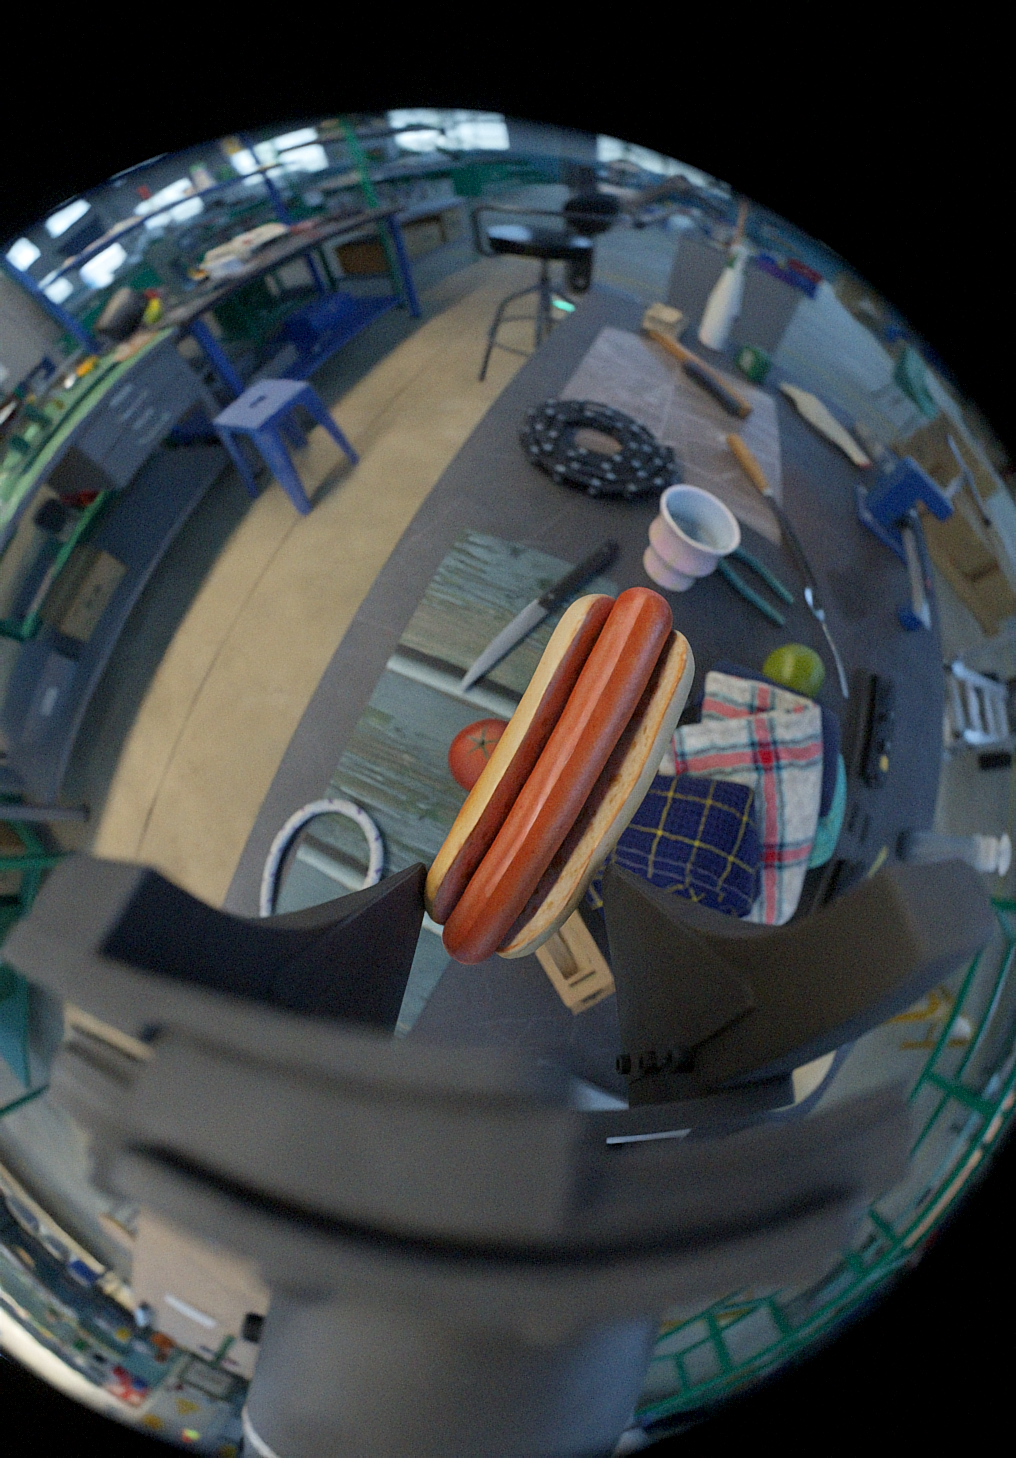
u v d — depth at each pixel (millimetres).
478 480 379
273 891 392
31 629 1434
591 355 360
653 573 338
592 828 121
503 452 376
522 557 365
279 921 73
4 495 638
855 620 291
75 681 1320
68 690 1326
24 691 1176
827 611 301
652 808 305
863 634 288
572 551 359
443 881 127
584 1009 337
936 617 246
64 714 1322
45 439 590
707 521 275
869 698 281
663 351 339
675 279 505
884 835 278
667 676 104
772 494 301
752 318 472
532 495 368
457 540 377
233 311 1213
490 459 378
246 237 483
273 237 532
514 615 364
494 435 379
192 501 1285
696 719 332
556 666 112
